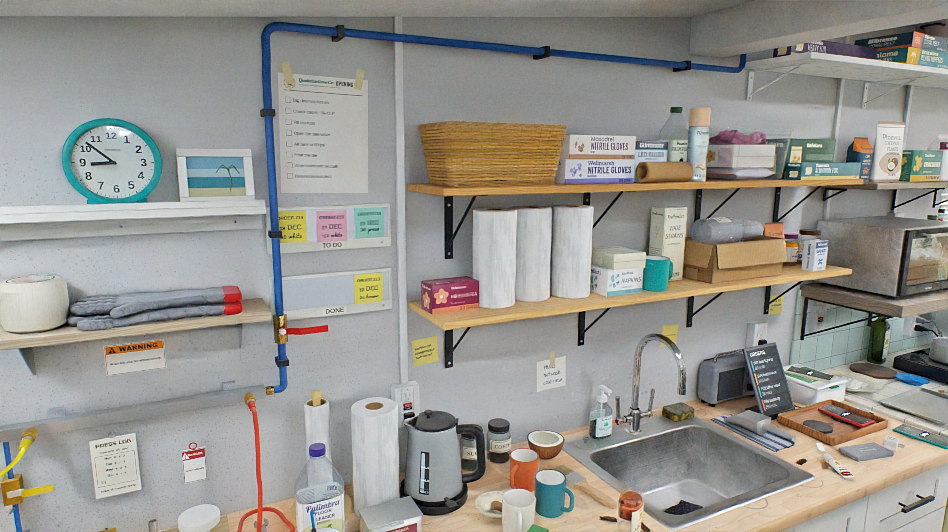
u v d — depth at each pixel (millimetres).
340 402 1585
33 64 1175
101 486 1341
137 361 1347
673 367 2136
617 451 1862
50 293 1154
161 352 1366
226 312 1283
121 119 1256
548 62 1696
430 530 1435
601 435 1879
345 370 1576
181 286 1363
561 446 1755
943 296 2186
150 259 1325
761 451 1821
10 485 1240
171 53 1277
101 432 1339
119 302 1224
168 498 1428
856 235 2204
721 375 2116
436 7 1409
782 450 1833
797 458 1785
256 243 1421
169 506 1433
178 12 1235
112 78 1237
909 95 2477
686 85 1941
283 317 1436
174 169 1317
